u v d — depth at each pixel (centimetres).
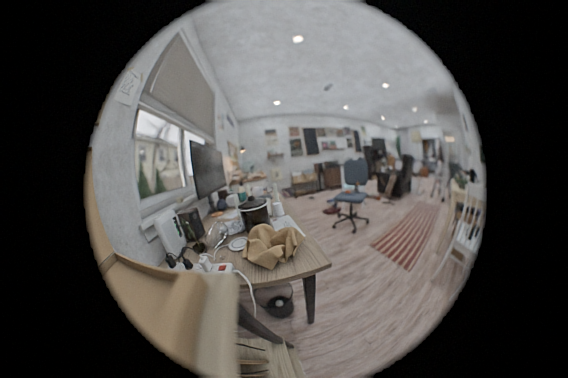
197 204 74.7
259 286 24.7
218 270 24.8
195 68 51.5
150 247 22.7
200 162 54.7
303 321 48.3
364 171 152.2
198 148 52.5
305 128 359.9
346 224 167.8
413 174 334.6
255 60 98.9
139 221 20.3
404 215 131.1
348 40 48.6
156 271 6.4
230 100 195.2
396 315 21.0
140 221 20.9
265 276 26.6
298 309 59.7
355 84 161.6
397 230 108.9
